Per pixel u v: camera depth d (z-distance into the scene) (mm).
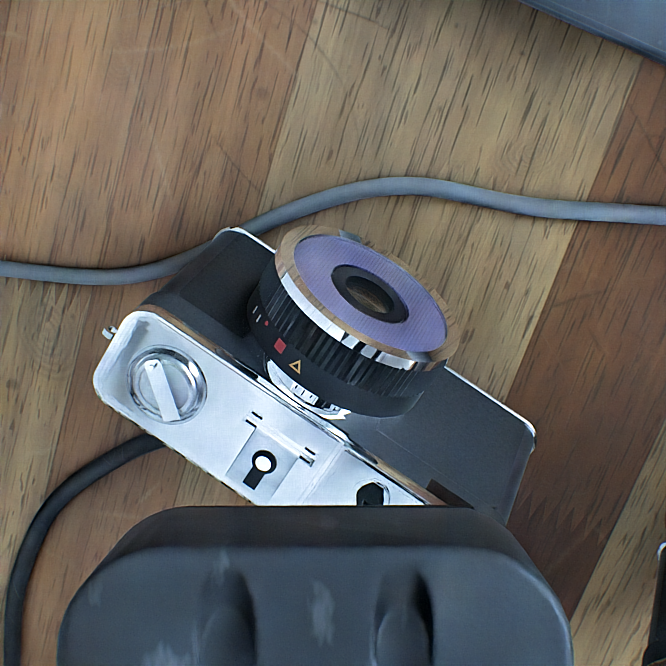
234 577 128
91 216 413
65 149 407
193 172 398
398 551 127
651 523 401
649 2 330
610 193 367
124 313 423
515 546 138
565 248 376
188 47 384
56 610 477
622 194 366
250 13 375
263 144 389
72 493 448
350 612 127
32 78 401
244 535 133
